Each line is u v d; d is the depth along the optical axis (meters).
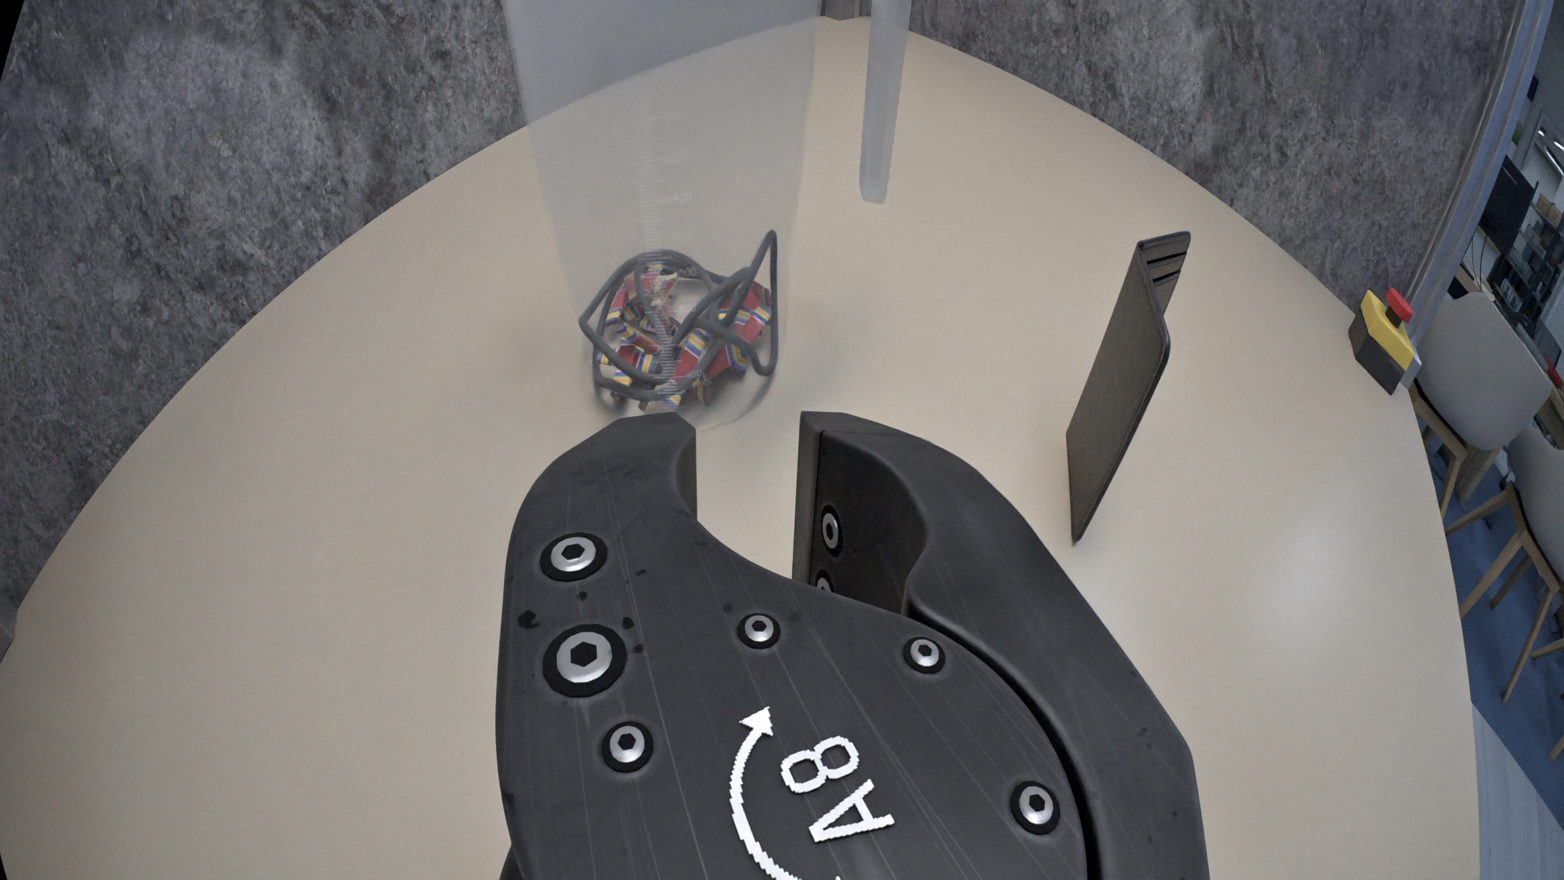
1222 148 0.568
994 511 0.076
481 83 0.453
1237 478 0.303
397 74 0.373
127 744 0.125
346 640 0.198
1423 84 0.315
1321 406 0.366
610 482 0.075
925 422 0.304
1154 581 0.255
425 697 0.193
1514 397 0.710
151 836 0.110
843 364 0.324
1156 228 0.496
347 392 0.285
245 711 0.165
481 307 0.337
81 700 0.117
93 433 0.189
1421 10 0.278
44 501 0.139
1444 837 0.154
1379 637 0.235
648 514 0.068
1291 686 0.220
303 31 0.275
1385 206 0.418
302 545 0.220
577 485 0.074
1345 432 0.351
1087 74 0.661
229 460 0.242
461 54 0.420
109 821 0.098
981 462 0.291
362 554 0.224
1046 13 0.657
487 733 0.190
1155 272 0.254
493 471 0.262
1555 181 2.451
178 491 0.220
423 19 0.369
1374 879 0.154
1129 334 0.229
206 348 0.291
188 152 0.219
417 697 0.192
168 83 0.179
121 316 0.198
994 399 0.319
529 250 0.376
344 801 0.160
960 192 0.469
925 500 0.077
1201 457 0.310
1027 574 0.064
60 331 0.137
